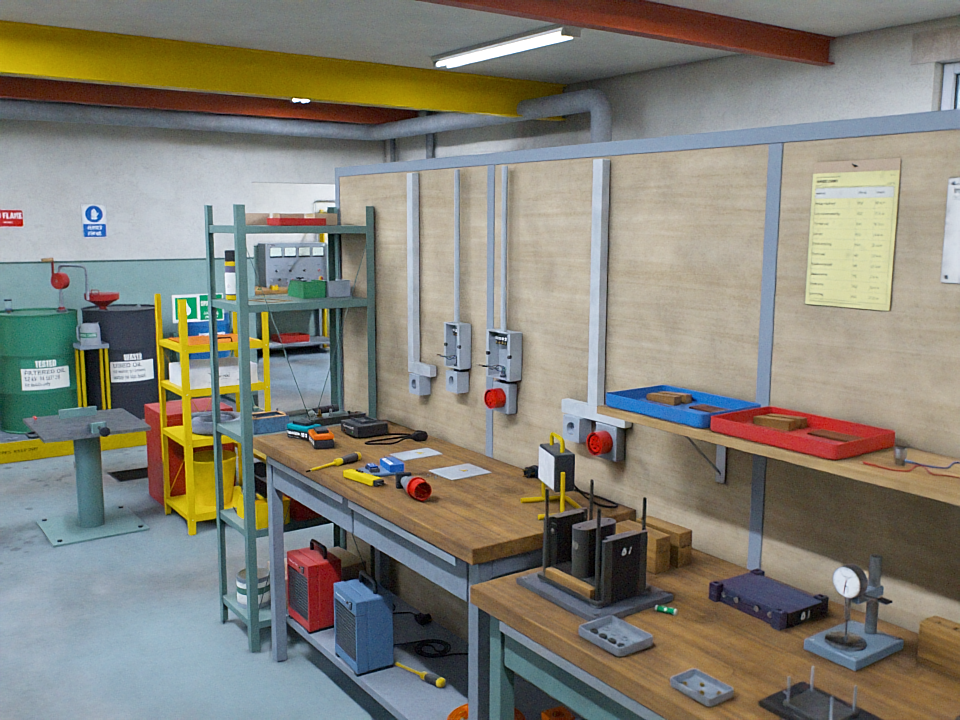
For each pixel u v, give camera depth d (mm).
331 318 4136
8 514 5446
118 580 4463
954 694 1740
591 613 2052
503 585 2248
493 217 3136
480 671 2459
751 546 2351
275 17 4530
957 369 1886
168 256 7885
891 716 1662
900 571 2026
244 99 7480
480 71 6149
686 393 2460
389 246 3736
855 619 2066
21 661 3644
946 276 1883
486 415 3267
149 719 3228
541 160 2904
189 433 5024
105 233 7566
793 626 2027
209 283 3772
